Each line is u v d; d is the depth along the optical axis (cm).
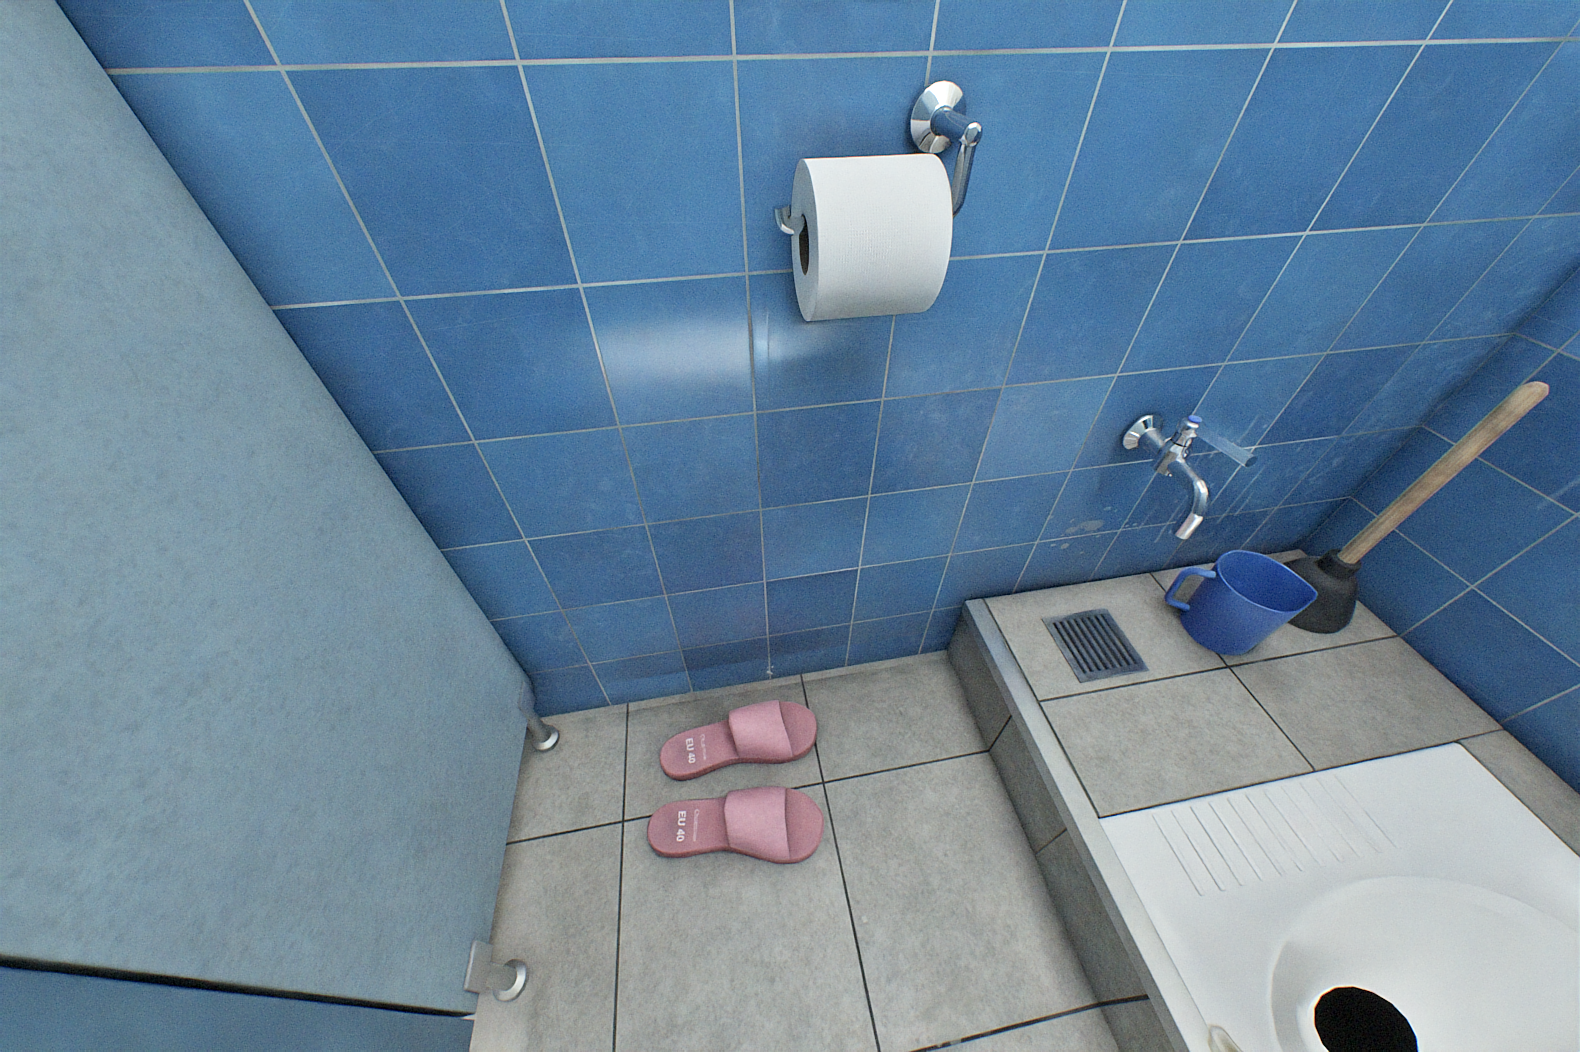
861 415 62.5
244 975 34.7
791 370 56.7
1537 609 73.3
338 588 47.3
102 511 30.1
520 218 42.9
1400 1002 67.8
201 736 33.9
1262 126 48.0
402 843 51.4
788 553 77.3
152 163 35.4
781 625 89.9
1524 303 68.8
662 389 55.6
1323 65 45.5
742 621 87.1
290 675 41.1
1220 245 55.4
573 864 80.7
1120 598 94.2
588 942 74.1
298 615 42.6
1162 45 42.4
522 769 90.5
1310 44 44.2
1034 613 92.1
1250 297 60.6
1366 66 46.1
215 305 38.7
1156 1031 59.1
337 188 39.5
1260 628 79.7
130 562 31.1
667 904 77.1
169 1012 30.3
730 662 95.2
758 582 80.7
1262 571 85.1
